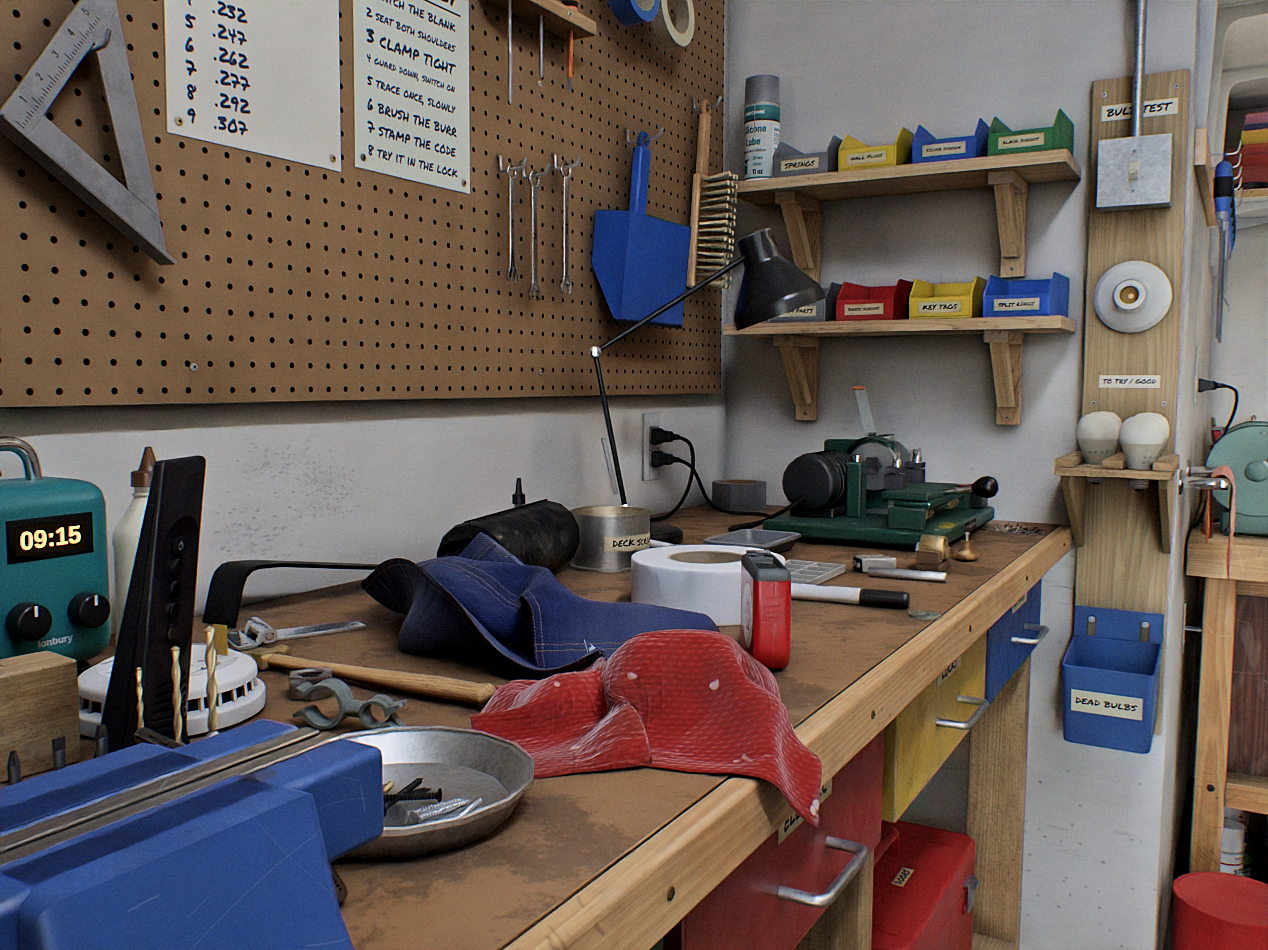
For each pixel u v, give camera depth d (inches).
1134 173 62.84
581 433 63.99
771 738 24.87
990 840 68.79
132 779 11.03
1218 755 81.75
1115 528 67.29
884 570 48.95
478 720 26.46
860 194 73.43
